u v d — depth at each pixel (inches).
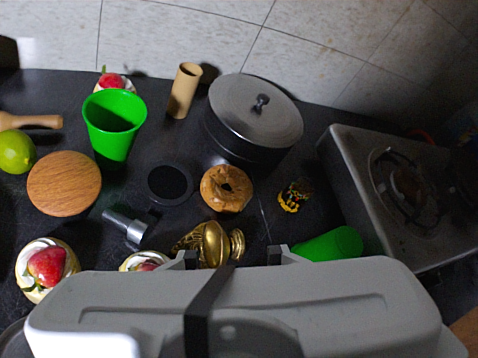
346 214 20.22
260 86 22.33
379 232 17.55
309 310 4.90
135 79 21.62
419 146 26.78
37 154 15.30
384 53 25.17
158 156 18.59
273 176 21.50
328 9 20.30
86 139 17.17
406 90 30.55
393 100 31.76
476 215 23.85
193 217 17.23
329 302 5.05
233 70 24.03
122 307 5.07
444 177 25.77
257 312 4.13
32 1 14.41
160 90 21.95
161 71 22.42
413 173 21.60
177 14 18.50
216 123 19.32
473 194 23.56
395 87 29.79
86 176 13.13
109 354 3.70
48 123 15.45
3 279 11.32
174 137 19.94
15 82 17.16
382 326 4.08
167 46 20.57
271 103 21.57
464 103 34.98
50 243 11.50
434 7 20.81
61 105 17.73
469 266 26.07
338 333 4.09
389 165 22.11
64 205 12.07
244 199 18.02
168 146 19.33
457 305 22.13
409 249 17.69
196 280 5.95
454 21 22.30
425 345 3.76
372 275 5.59
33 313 4.35
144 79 21.98
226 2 18.50
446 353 3.82
